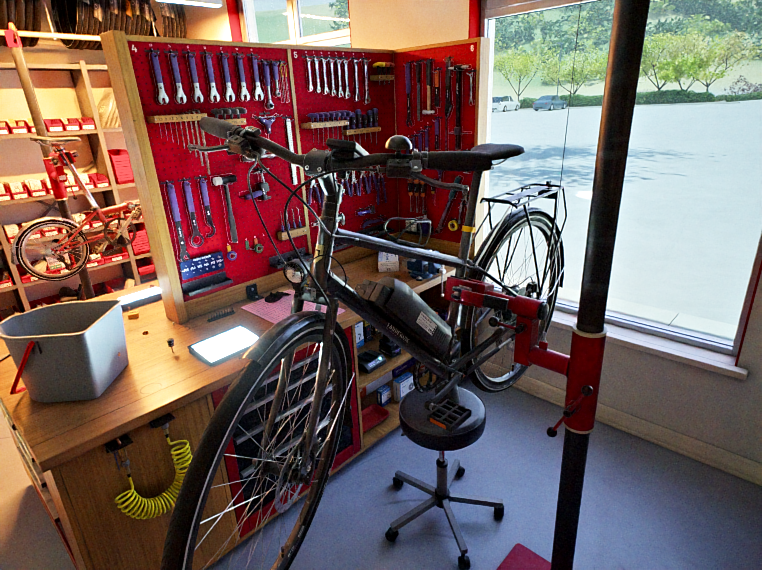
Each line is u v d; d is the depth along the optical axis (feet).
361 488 7.820
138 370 6.065
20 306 14.461
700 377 7.734
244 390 2.720
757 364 7.146
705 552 6.515
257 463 3.553
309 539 6.965
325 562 6.609
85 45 12.796
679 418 8.154
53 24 13.681
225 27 13.763
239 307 7.805
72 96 14.346
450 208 9.496
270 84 7.598
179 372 5.968
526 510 7.265
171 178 6.803
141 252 15.662
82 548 5.105
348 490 7.794
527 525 7.016
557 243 5.842
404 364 10.499
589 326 3.931
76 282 15.484
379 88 9.292
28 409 5.387
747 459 7.603
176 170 6.829
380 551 6.725
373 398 9.641
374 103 9.283
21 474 8.554
